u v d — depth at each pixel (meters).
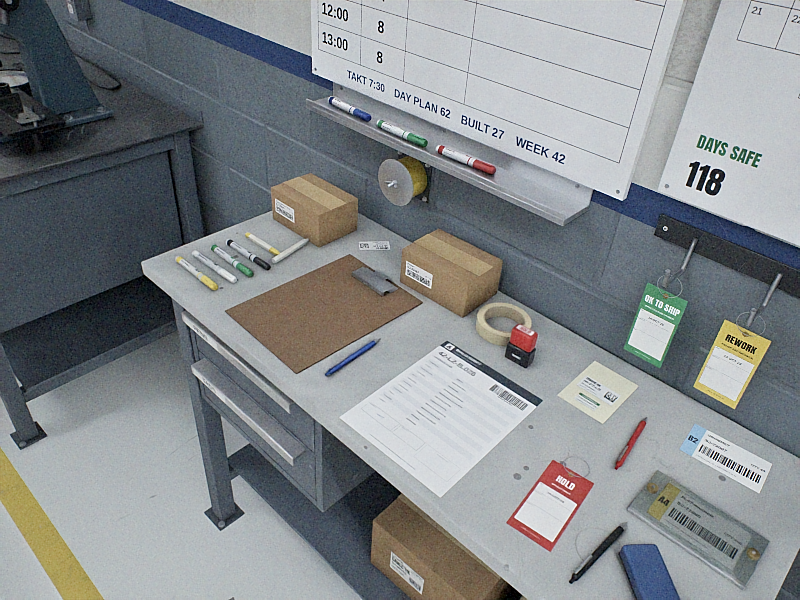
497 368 1.159
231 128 1.859
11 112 1.747
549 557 0.865
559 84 1.061
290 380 1.102
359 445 1.002
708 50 0.884
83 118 1.890
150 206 2.054
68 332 2.193
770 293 0.960
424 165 1.369
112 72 2.247
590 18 0.981
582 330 1.256
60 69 1.834
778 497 0.969
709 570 0.865
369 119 1.367
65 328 2.208
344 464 1.293
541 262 1.264
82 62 2.330
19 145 1.758
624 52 0.965
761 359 1.026
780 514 0.945
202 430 1.642
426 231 1.455
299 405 1.095
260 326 1.207
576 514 0.922
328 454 1.227
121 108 2.011
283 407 1.160
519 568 0.850
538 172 1.174
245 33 1.628
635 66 0.962
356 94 1.428
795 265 0.932
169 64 1.959
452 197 1.356
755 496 0.968
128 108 2.015
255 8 1.563
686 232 1.020
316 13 1.397
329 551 1.605
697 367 1.112
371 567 1.578
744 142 0.899
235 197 2.008
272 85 1.637
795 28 0.804
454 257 1.289
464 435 1.027
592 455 1.012
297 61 1.529
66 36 2.412
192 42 1.818
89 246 1.962
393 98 1.339
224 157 1.955
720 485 0.980
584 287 1.216
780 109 0.852
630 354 1.200
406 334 1.220
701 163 0.952
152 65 2.045
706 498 0.959
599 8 0.965
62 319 2.245
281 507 1.697
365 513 1.699
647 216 1.063
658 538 0.899
